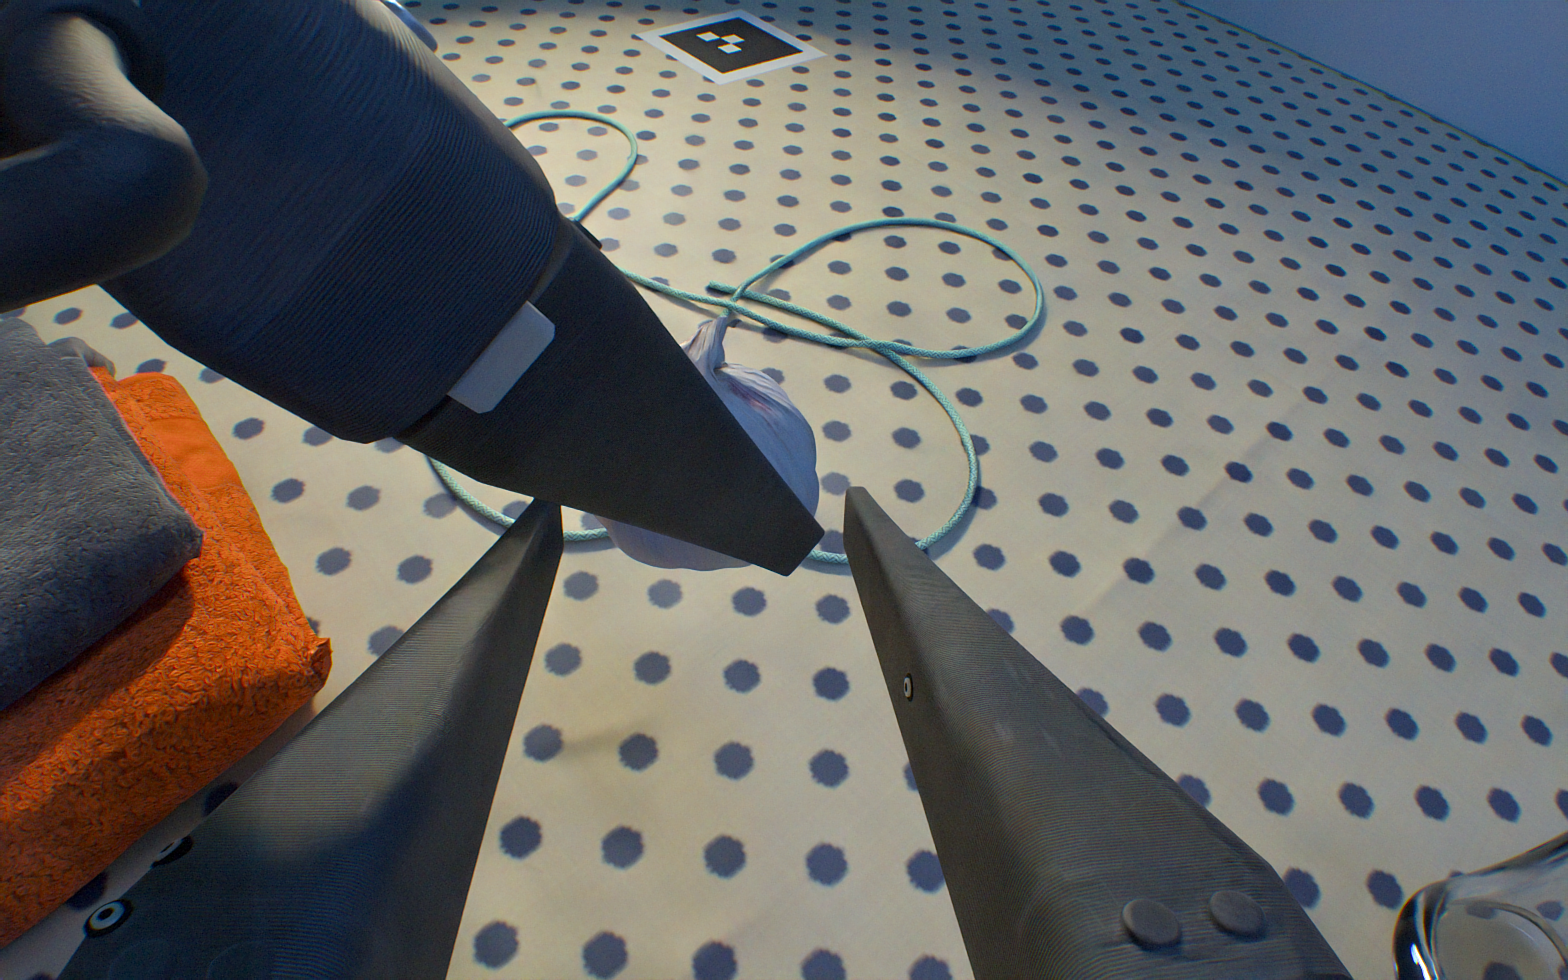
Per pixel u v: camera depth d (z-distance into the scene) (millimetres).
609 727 255
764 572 296
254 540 270
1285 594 310
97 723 205
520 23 578
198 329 58
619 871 228
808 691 269
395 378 65
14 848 191
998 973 78
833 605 290
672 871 230
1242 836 248
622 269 395
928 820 104
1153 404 372
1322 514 338
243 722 219
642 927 220
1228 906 66
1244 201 503
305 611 271
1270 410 377
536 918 219
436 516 300
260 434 317
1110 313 413
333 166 57
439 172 59
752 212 442
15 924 192
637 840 234
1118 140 538
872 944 222
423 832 79
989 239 441
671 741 254
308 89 56
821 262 418
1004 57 609
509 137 69
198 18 56
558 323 82
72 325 348
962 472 335
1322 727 274
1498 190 562
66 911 206
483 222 63
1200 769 262
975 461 335
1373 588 315
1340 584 315
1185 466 349
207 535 248
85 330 346
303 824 73
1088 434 356
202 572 237
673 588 289
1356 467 358
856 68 571
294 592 275
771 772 250
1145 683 280
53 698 209
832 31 610
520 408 85
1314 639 297
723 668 271
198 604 230
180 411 305
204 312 57
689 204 442
